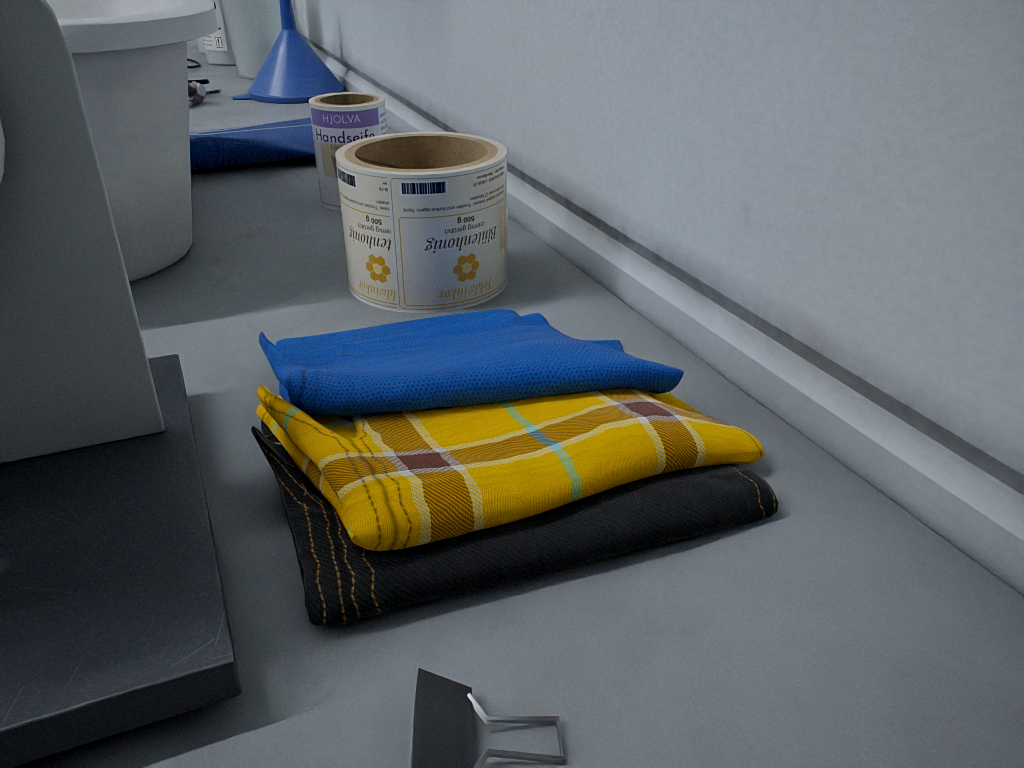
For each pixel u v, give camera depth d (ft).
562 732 0.781
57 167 0.914
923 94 0.949
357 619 0.891
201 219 2.068
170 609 0.820
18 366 0.991
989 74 0.874
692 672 0.841
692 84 1.329
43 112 0.887
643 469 1.024
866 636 0.882
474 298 1.611
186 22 1.505
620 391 1.167
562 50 1.701
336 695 0.819
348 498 0.912
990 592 0.939
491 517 0.935
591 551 0.953
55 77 0.877
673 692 0.820
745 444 1.109
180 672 0.753
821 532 1.027
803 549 1.000
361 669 0.846
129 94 1.524
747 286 1.298
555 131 1.798
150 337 1.503
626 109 1.521
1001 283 0.905
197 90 3.213
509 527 0.961
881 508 1.068
